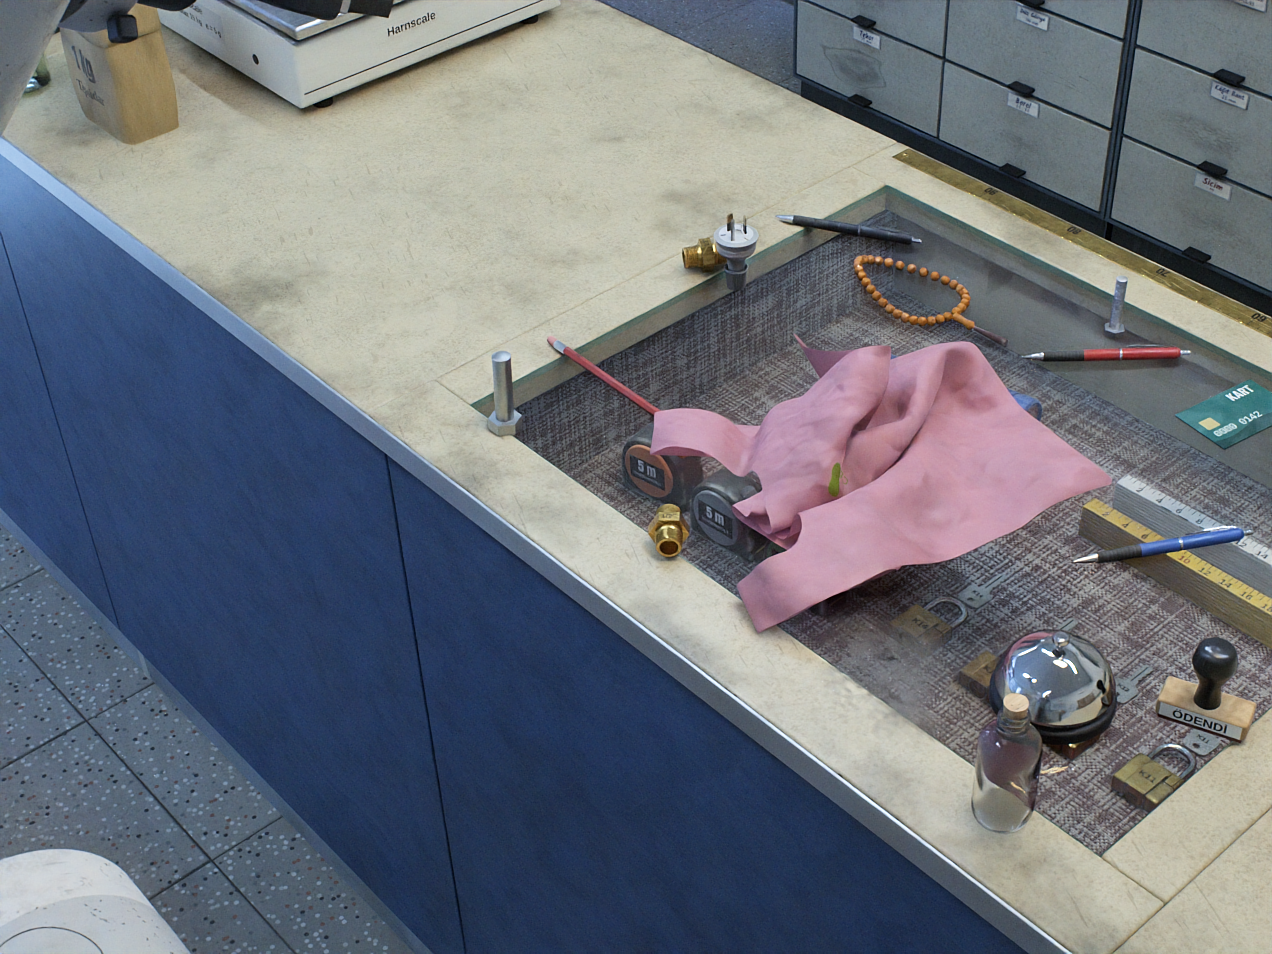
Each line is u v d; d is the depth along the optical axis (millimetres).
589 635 1409
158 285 1786
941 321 1583
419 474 1481
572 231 1723
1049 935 1092
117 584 2409
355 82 1929
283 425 1700
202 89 1971
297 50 1862
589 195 1773
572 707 1492
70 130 1908
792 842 1309
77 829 2372
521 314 1618
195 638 2243
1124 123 3113
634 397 1508
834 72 3597
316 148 1862
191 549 2091
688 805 1411
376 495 1606
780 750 1234
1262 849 1135
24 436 2432
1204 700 1200
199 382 1821
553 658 1478
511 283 1657
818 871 1299
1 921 708
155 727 2508
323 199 1783
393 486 1568
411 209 1763
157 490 2089
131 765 2455
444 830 1865
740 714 1254
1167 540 1347
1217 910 1101
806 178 1786
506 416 1477
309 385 1573
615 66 1983
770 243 1696
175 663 2366
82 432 2215
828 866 1285
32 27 676
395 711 1816
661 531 1352
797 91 3882
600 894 1625
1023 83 3237
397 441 1486
